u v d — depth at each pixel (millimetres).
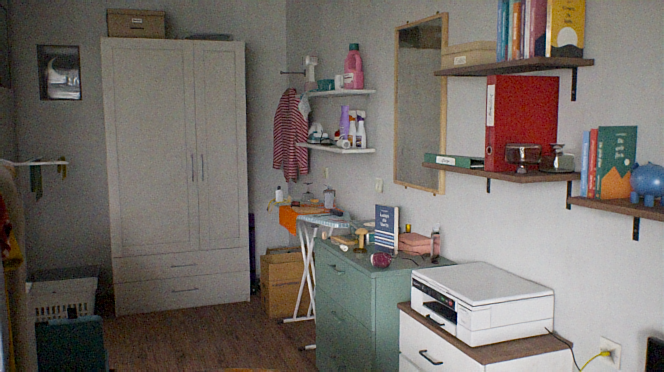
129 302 4096
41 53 4235
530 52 1770
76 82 4343
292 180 4570
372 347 2411
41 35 4236
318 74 4148
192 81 4066
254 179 4939
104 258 4584
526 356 1804
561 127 1895
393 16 2994
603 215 1745
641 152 1605
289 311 4093
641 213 1398
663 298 1559
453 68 2099
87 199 4487
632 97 1624
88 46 4357
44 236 4409
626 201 1536
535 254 2047
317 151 4254
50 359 2564
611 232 1719
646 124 1584
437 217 2677
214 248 4267
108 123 3904
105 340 3673
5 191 1291
